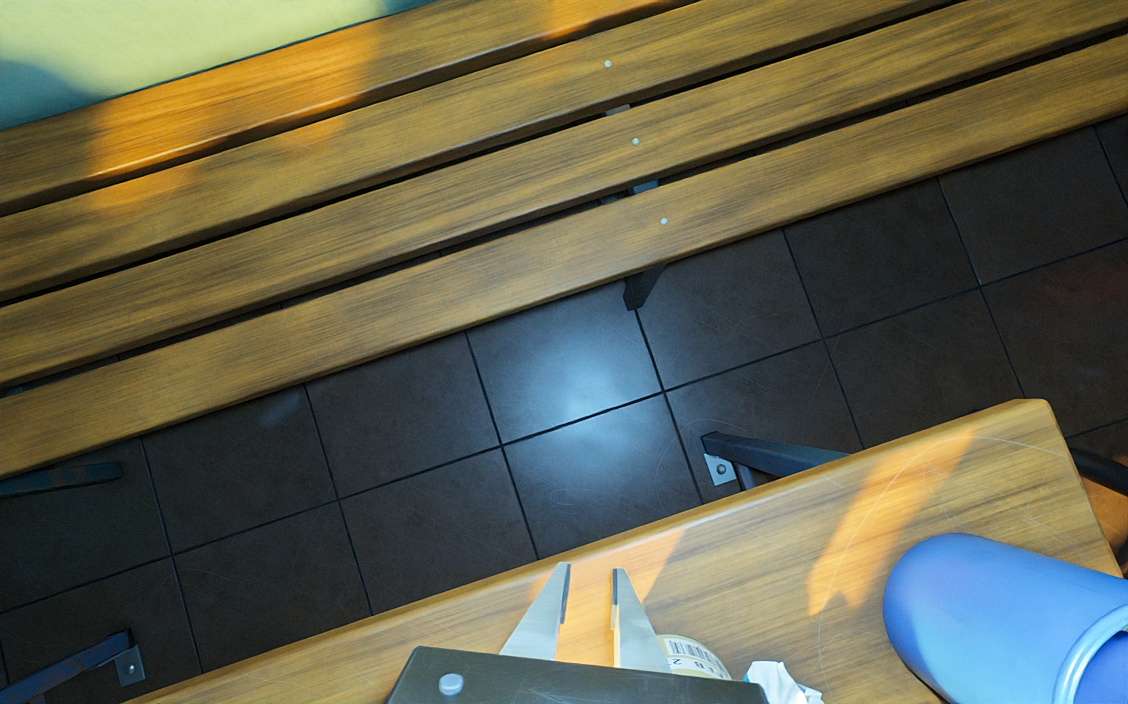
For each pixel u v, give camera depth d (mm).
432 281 645
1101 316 1097
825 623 324
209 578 1055
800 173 656
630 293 978
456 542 1061
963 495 330
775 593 326
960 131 660
